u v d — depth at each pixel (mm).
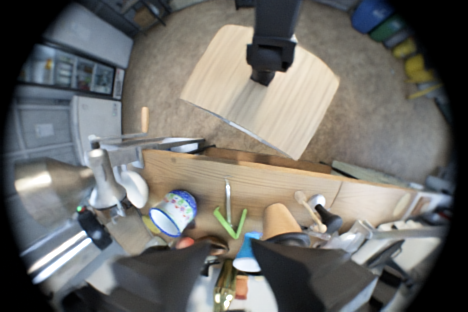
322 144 870
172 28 689
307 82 180
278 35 64
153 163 257
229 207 236
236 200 234
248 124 247
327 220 126
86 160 108
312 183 187
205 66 216
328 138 834
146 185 268
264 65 114
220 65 209
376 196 144
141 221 393
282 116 224
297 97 200
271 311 184
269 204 221
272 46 84
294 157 246
